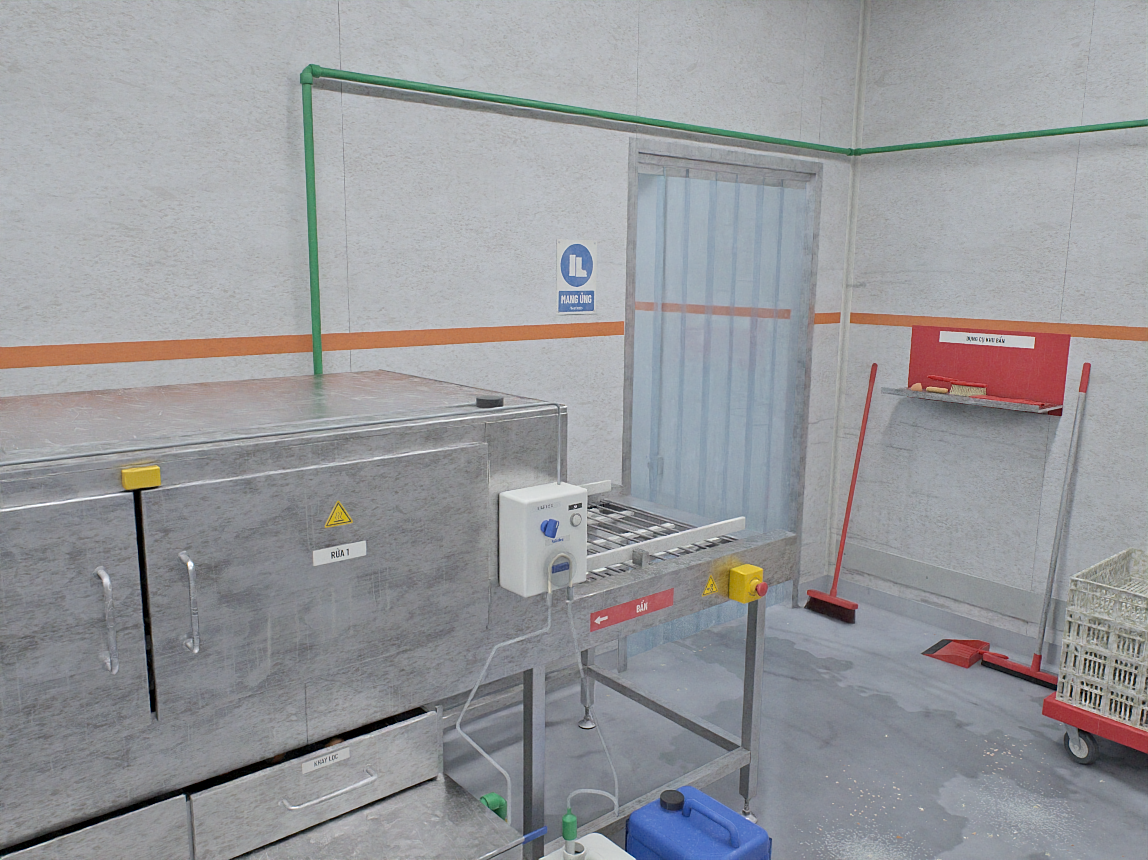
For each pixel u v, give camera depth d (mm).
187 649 1588
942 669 4011
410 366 3064
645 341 5766
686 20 3638
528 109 3217
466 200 3109
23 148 2269
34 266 2321
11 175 2261
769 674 3945
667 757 3269
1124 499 3719
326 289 2833
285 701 1771
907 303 4361
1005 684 3872
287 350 2780
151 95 2436
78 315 2402
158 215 2491
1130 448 3681
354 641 1803
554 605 2155
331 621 1764
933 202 4206
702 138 3794
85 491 1466
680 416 5601
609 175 3500
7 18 2208
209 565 1594
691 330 5454
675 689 3796
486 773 3154
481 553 1973
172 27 2445
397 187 2937
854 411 4650
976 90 4000
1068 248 3779
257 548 1646
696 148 3775
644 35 3509
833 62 4277
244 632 1653
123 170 2420
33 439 1607
